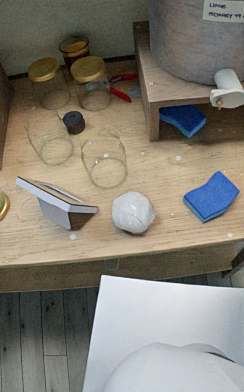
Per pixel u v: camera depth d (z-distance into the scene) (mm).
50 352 1191
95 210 603
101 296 574
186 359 201
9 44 730
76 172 662
